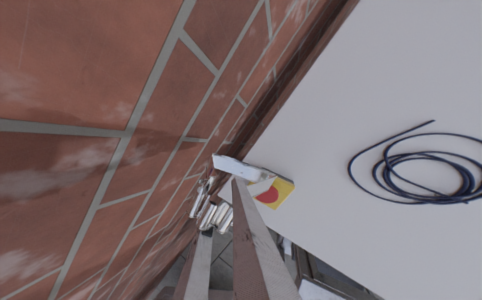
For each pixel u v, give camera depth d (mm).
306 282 321
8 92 65
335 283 327
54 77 73
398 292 220
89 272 220
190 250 82
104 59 83
